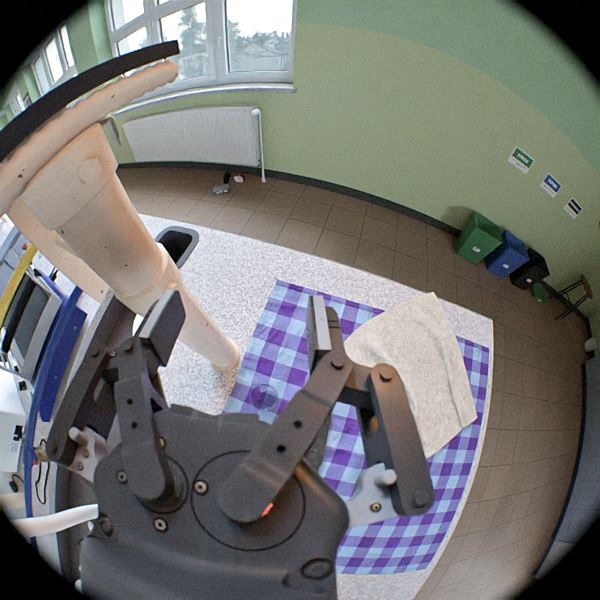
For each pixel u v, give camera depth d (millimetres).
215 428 60
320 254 1661
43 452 164
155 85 82
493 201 1369
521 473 867
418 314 505
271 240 1698
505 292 1641
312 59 950
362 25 622
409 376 439
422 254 1736
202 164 2080
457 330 494
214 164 2054
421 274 1643
